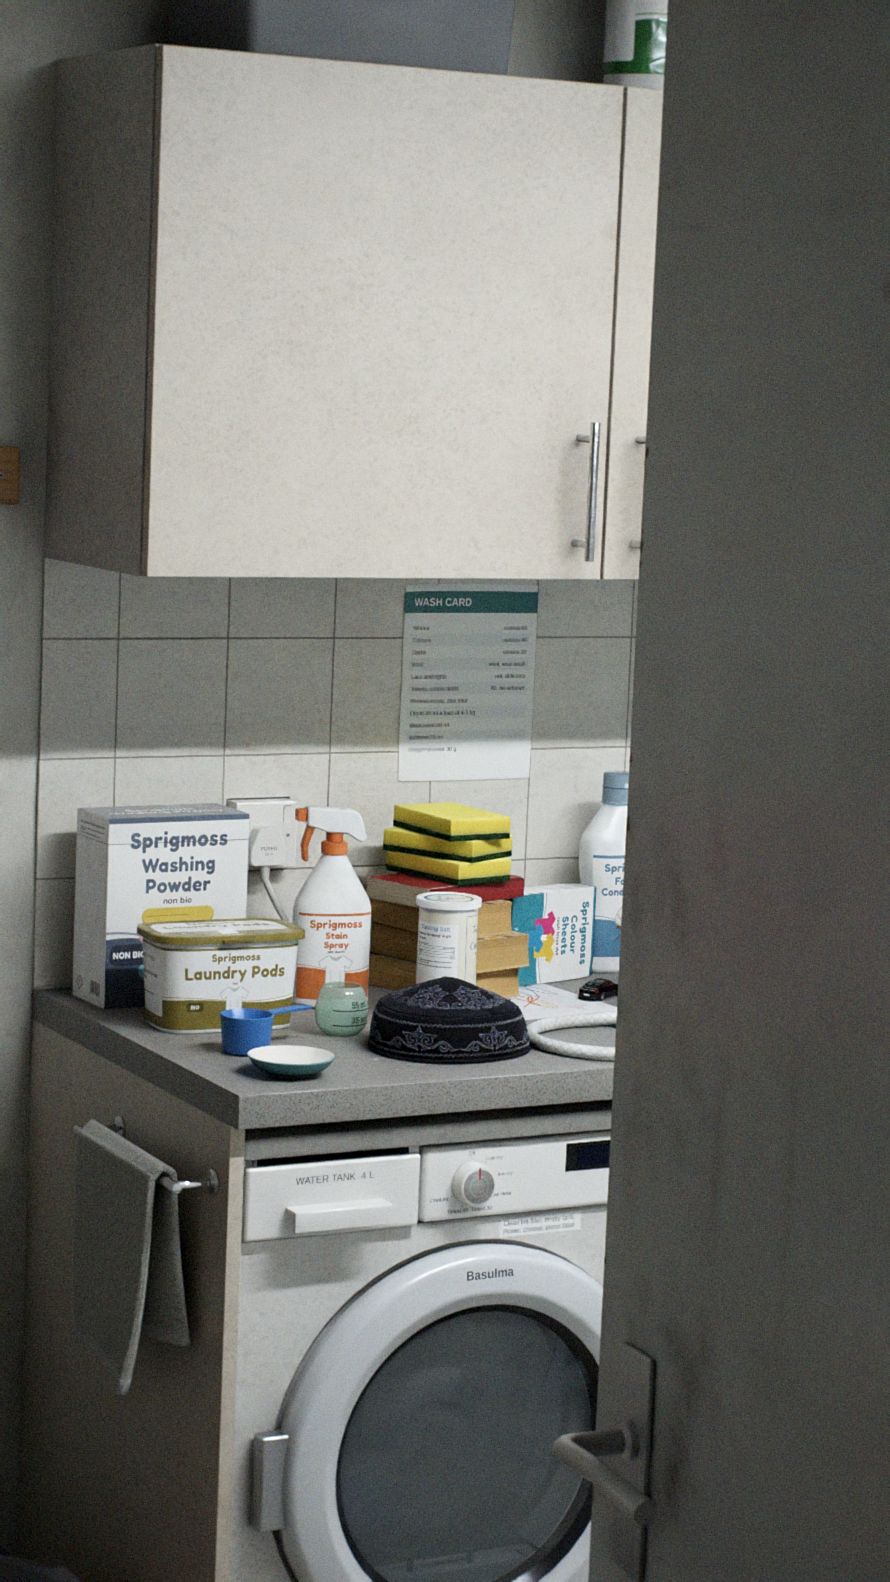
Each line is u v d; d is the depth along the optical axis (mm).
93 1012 3951
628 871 2123
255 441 3771
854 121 1848
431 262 3847
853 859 1860
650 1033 2097
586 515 3953
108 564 3826
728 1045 2001
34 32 3911
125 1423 3848
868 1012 1847
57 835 4060
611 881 4328
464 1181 3702
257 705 4166
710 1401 2029
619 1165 2141
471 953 3977
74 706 4047
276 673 4173
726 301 1990
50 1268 4049
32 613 4012
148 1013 3888
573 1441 2095
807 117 1896
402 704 4264
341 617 4206
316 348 3792
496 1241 3773
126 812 3999
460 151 3845
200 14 3853
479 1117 3749
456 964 3965
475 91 3844
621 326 3982
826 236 1878
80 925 4023
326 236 3778
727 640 1995
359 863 4268
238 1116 3544
